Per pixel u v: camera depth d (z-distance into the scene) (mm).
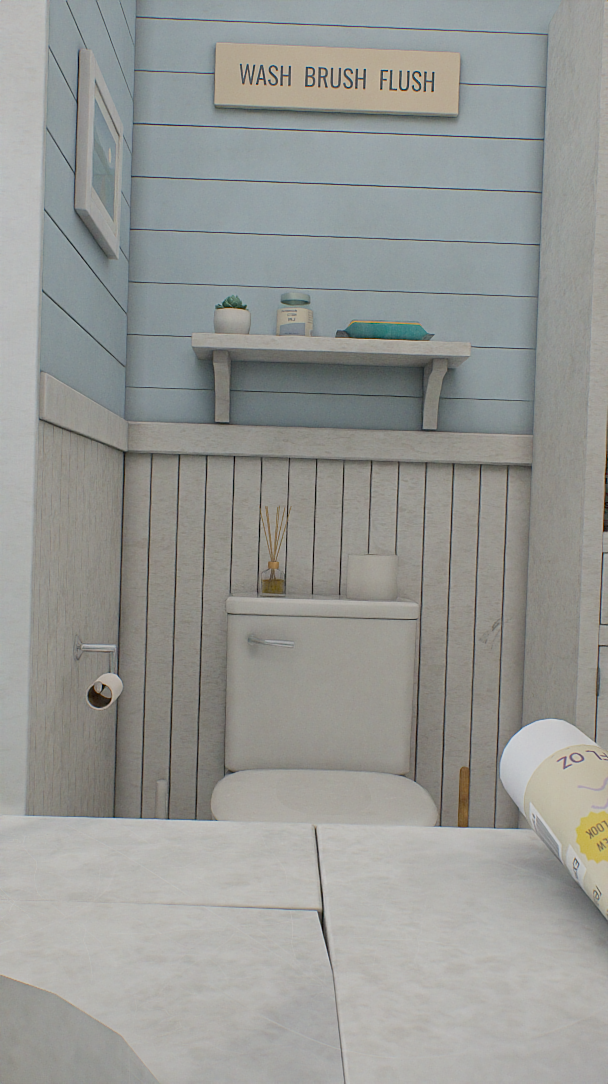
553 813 322
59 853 344
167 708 2359
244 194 2333
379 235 2341
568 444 2040
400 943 280
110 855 344
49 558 1618
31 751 1541
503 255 2347
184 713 2360
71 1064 240
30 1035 249
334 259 2340
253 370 2344
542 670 2185
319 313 2343
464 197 2342
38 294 1499
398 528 2358
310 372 2346
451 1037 230
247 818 1721
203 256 2335
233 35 2324
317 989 252
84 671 1941
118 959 265
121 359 2253
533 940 285
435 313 2347
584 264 1969
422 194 2340
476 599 2367
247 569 2354
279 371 2345
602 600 1925
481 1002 247
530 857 356
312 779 1975
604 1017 242
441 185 2340
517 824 2380
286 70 2308
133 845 355
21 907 297
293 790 1892
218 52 2304
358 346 2167
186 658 2357
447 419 2354
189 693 2359
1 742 1514
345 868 338
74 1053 239
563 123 2158
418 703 2370
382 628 2159
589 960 273
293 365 2345
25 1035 250
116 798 2362
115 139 1980
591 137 1950
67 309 1691
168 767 2362
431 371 2221
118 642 2358
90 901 304
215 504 2349
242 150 2331
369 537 2359
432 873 336
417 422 2353
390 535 2358
